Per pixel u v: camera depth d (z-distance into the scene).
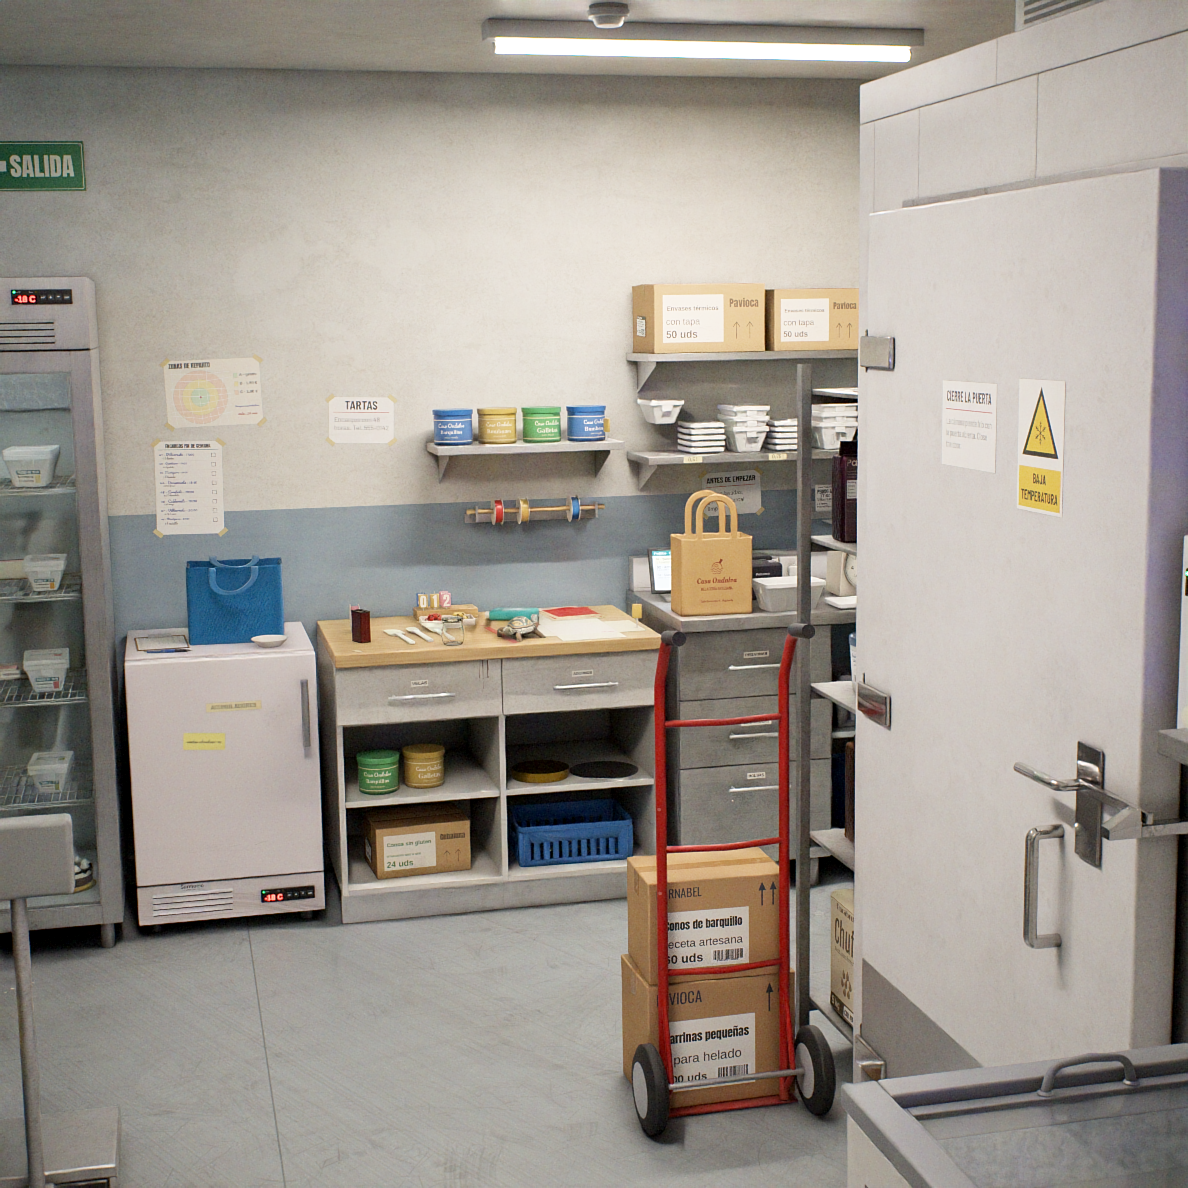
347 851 5.734
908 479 3.301
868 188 3.631
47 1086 4.268
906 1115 2.120
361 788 5.406
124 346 5.537
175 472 5.628
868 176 3.628
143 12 4.491
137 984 4.922
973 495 3.037
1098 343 2.606
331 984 4.900
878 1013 3.576
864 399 3.709
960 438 3.074
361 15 4.583
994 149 3.078
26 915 3.517
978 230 2.968
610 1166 3.821
